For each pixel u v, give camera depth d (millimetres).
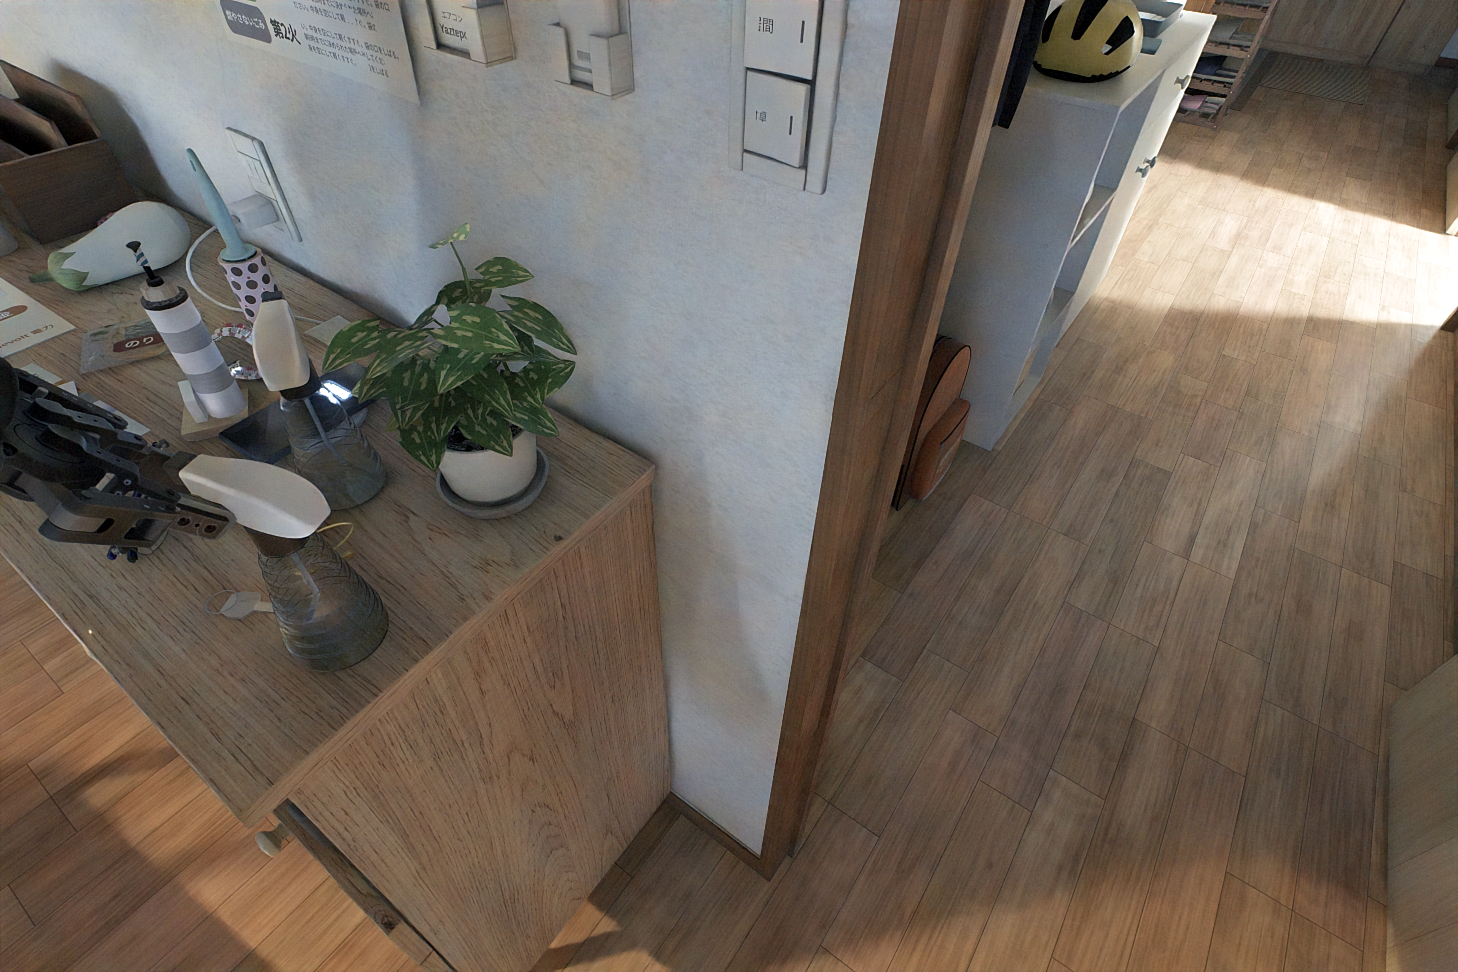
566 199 598
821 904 1236
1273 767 1429
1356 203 3371
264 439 698
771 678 855
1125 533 1862
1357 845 1328
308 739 507
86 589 591
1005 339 1853
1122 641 1629
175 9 793
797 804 1122
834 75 403
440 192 696
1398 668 1597
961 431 1852
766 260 512
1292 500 1963
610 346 675
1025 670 1570
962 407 1801
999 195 1662
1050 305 2044
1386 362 2446
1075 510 1915
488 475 620
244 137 850
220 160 941
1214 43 3810
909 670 1562
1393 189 3500
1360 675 1582
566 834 958
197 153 970
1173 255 2956
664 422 692
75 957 1155
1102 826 1340
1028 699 1521
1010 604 1693
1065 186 1571
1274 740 1470
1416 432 2184
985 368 1933
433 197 707
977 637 1626
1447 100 4524
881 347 491
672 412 676
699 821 1296
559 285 668
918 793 1375
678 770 1233
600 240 601
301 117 766
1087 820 1347
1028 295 1753
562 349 556
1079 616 1674
